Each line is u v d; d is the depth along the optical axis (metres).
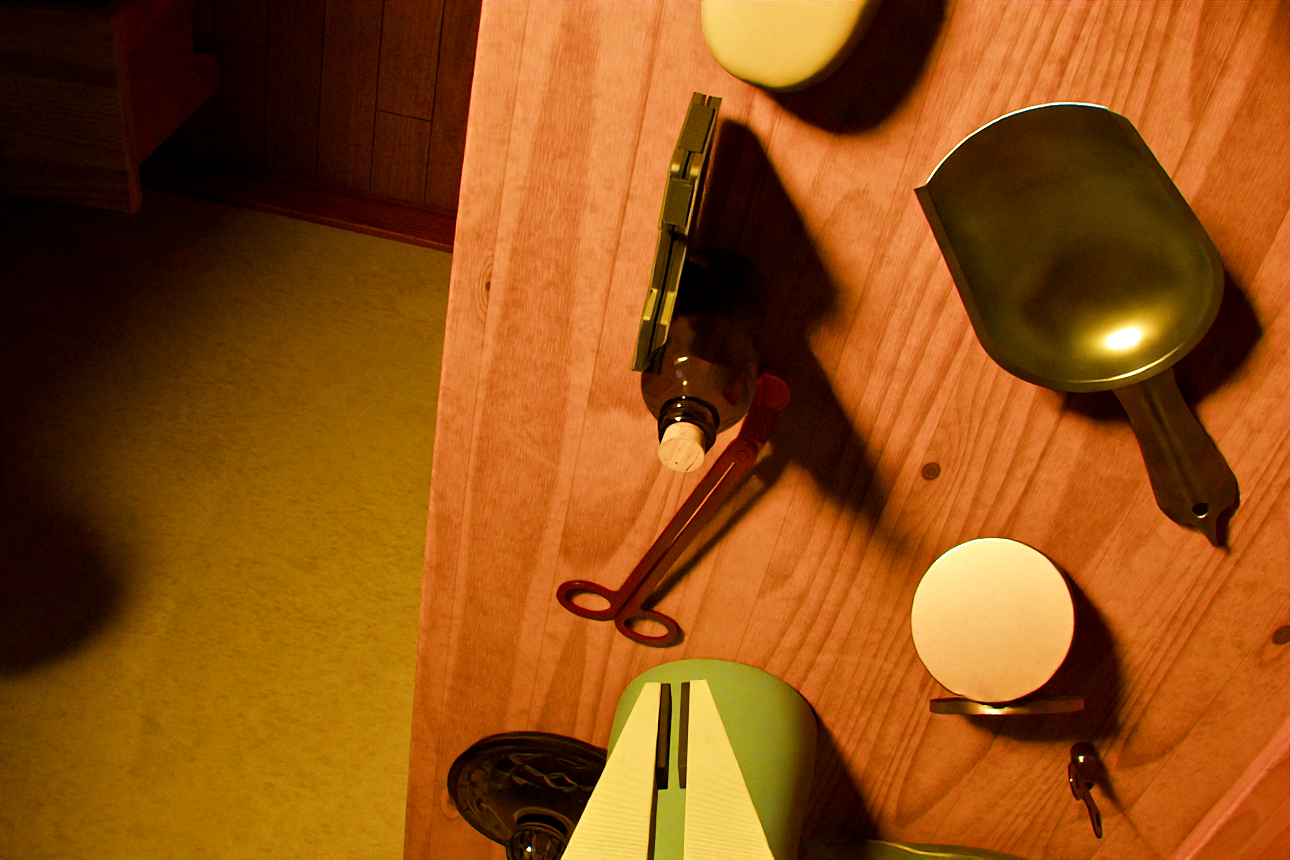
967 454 0.542
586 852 0.221
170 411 1.227
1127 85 0.429
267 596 1.084
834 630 0.622
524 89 0.468
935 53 0.435
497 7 0.449
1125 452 0.528
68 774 0.918
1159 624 0.587
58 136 1.235
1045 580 0.548
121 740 0.950
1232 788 0.649
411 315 1.401
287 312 1.369
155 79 1.311
